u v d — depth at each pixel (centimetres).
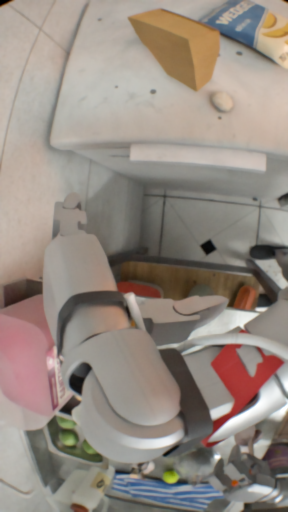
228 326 42.8
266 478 30.4
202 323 20.9
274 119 38.5
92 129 46.4
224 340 13.3
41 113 46.6
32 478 51.3
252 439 40.7
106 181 85.9
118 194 98.2
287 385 11.3
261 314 14.5
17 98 38.2
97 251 17.5
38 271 57.0
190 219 128.1
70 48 47.0
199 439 11.1
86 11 42.0
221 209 124.0
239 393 11.8
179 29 23.9
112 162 67.9
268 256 117.3
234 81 38.9
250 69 37.6
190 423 10.7
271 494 28.3
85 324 14.4
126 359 12.5
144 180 98.3
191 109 41.8
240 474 31.3
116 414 10.6
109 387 11.4
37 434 54.9
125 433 9.9
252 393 11.4
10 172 42.8
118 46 42.3
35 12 30.0
